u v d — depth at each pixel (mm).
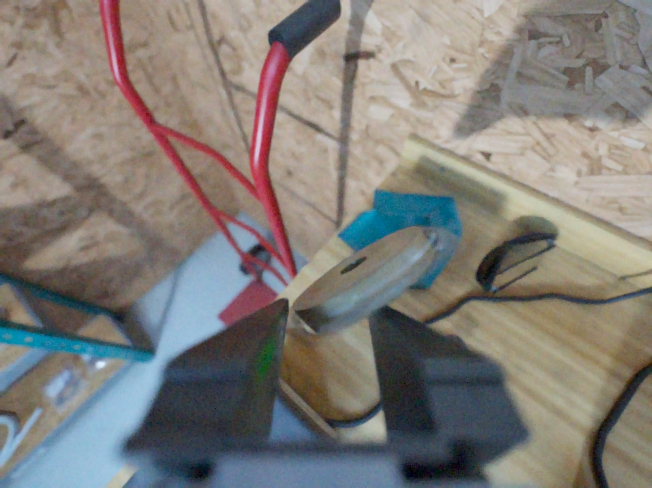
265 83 275
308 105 572
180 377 75
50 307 963
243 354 80
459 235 392
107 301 1146
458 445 69
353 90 471
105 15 391
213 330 1204
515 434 66
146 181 993
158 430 64
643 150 287
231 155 1055
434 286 372
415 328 109
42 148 714
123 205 973
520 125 345
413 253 139
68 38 643
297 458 58
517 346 331
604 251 367
